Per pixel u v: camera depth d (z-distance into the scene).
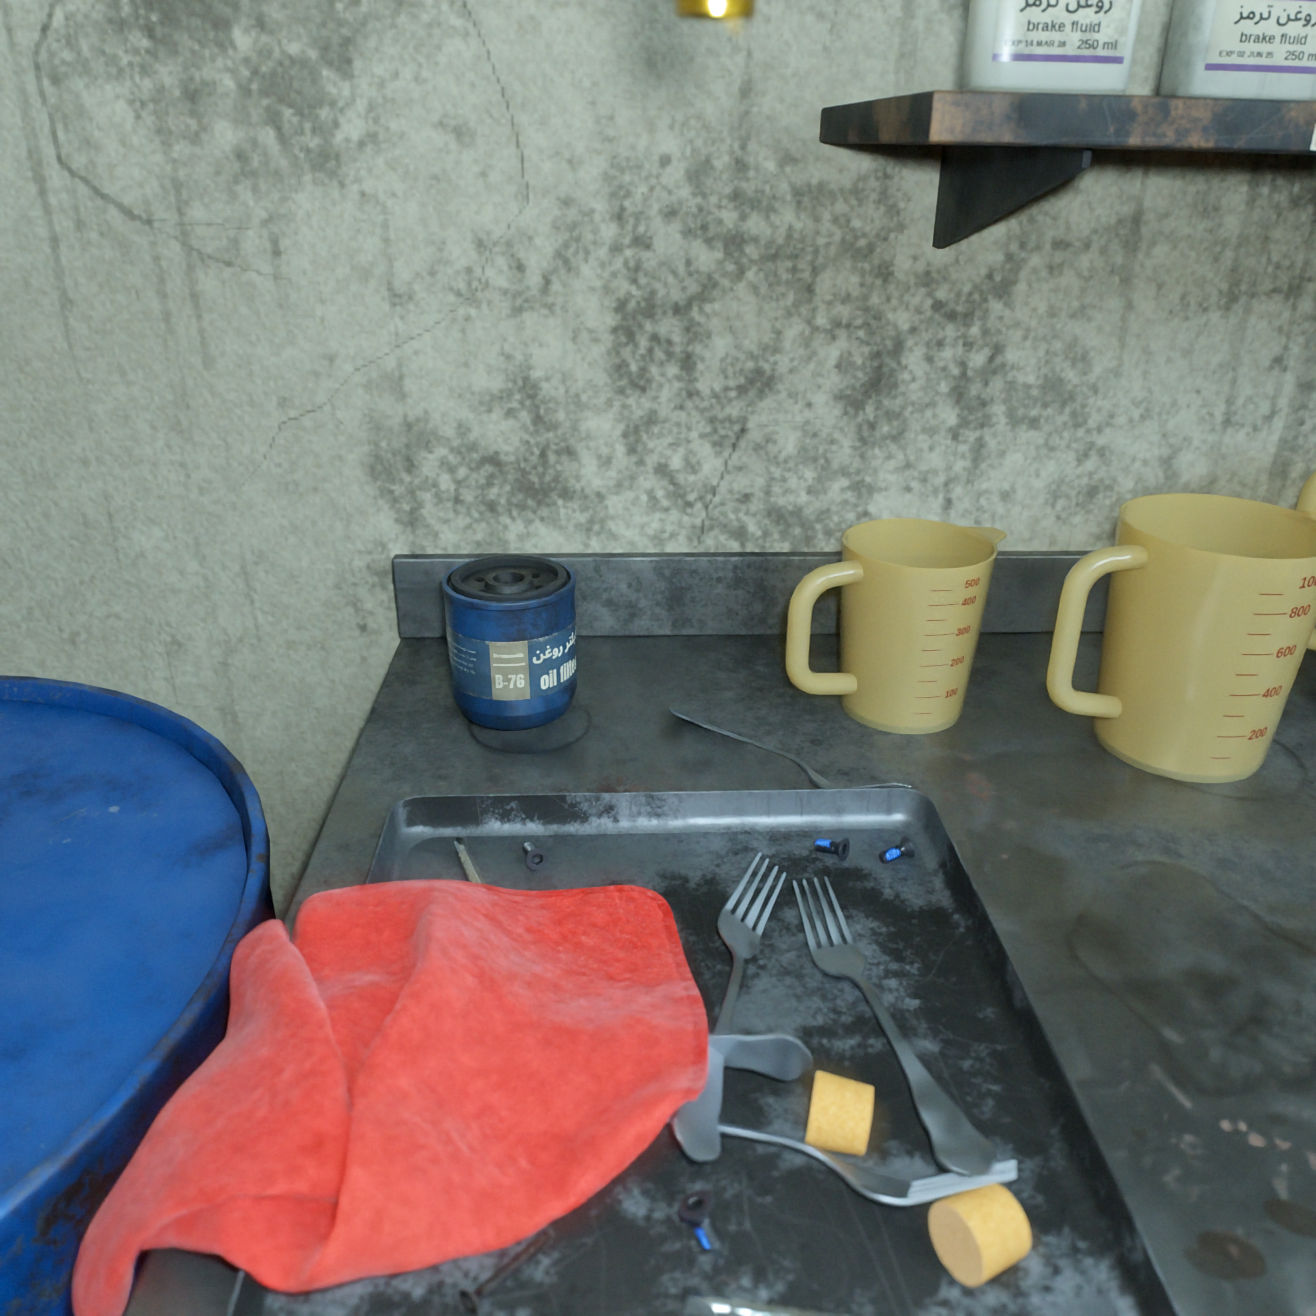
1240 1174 0.370
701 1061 0.377
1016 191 0.548
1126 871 0.526
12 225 0.664
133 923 0.534
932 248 0.697
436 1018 0.379
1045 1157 0.372
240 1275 0.310
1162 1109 0.395
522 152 0.662
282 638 0.793
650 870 0.518
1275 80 0.494
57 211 0.662
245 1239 0.312
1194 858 0.536
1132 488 0.774
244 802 0.612
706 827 0.549
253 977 0.420
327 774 0.844
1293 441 0.764
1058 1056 0.418
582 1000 0.426
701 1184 0.362
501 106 0.650
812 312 0.711
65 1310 0.410
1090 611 0.777
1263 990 0.452
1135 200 0.690
